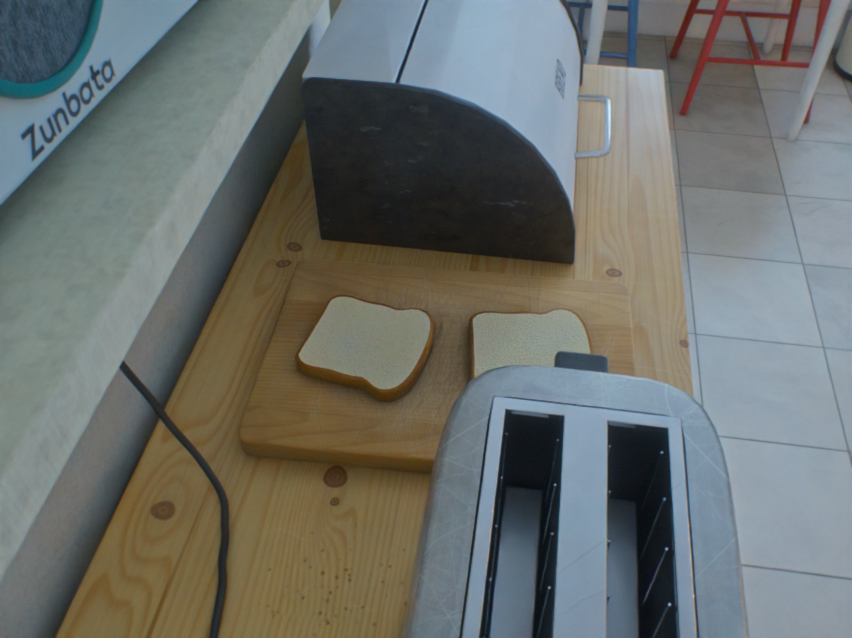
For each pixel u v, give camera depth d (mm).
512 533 472
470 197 770
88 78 226
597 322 726
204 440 665
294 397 668
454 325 724
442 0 830
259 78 281
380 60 733
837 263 2119
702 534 393
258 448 642
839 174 2395
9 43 193
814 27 2898
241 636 550
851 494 1631
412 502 623
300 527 609
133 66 275
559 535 392
